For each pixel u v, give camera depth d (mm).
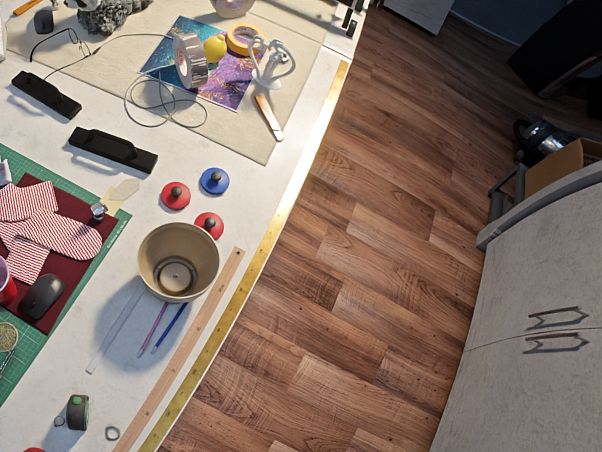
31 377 911
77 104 1195
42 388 898
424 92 2245
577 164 1310
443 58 2363
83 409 811
